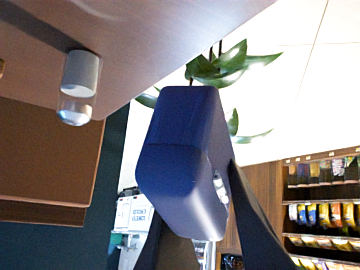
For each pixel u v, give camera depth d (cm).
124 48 38.1
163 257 14.6
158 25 33.5
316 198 384.6
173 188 11.1
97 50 39.2
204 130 11.6
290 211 361.2
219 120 13.1
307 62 184.7
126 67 42.4
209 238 14.2
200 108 11.9
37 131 90.5
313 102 232.1
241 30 161.7
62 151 92.6
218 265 438.1
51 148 91.4
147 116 288.3
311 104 235.5
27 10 33.5
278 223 366.2
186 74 111.4
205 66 96.0
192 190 10.9
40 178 88.6
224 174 14.4
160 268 14.2
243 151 368.2
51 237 97.6
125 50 38.5
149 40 36.1
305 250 371.2
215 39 34.9
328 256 359.3
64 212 95.5
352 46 167.9
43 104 58.0
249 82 211.6
